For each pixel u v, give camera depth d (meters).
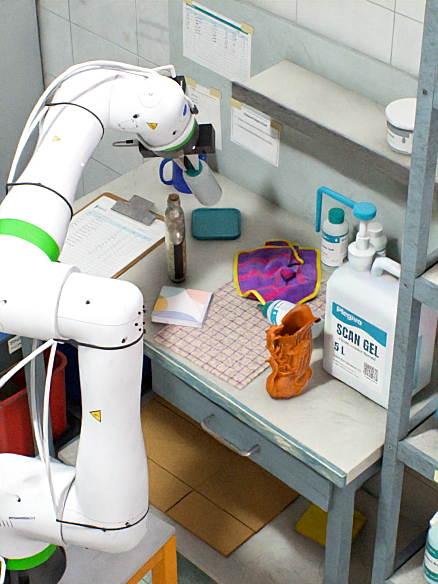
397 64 2.670
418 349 2.519
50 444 3.380
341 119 2.678
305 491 2.573
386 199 2.836
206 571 3.135
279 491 3.303
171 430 3.470
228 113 3.085
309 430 2.538
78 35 3.405
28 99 3.585
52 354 2.149
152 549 2.538
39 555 2.416
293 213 3.077
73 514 2.307
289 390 2.586
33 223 2.194
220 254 2.965
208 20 2.989
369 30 2.683
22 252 2.163
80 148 2.318
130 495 2.268
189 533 3.214
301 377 2.598
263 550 3.172
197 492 3.303
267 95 2.752
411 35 2.610
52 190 2.239
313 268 2.918
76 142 2.314
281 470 2.601
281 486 3.316
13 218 2.196
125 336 2.121
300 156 2.972
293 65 2.847
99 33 3.337
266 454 2.613
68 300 2.111
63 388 3.474
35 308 2.112
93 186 3.670
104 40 3.335
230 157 3.152
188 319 2.760
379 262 2.478
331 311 2.550
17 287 2.120
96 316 2.100
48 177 2.256
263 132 3.024
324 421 2.557
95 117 2.350
